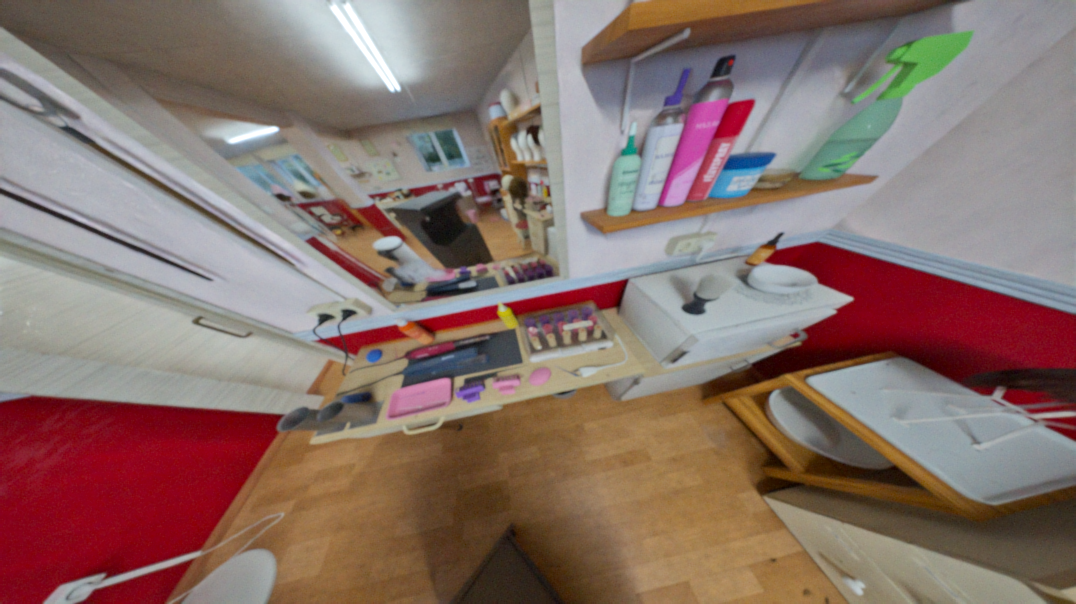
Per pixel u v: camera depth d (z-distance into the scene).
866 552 0.524
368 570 0.823
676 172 0.380
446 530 0.881
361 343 0.787
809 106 0.401
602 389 1.259
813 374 0.662
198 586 0.838
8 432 0.665
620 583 0.725
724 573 0.714
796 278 0.511
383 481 1.043
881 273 0.666
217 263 0.439
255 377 1.253
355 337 0.749
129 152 0.290
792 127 0.427
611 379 0.580
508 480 0.983
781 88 0.367
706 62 0.323
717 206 0.406
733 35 0.274
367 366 0.710
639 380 0.709
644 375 0.641
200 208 0.336
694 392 1.178
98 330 0.856
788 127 0.426
